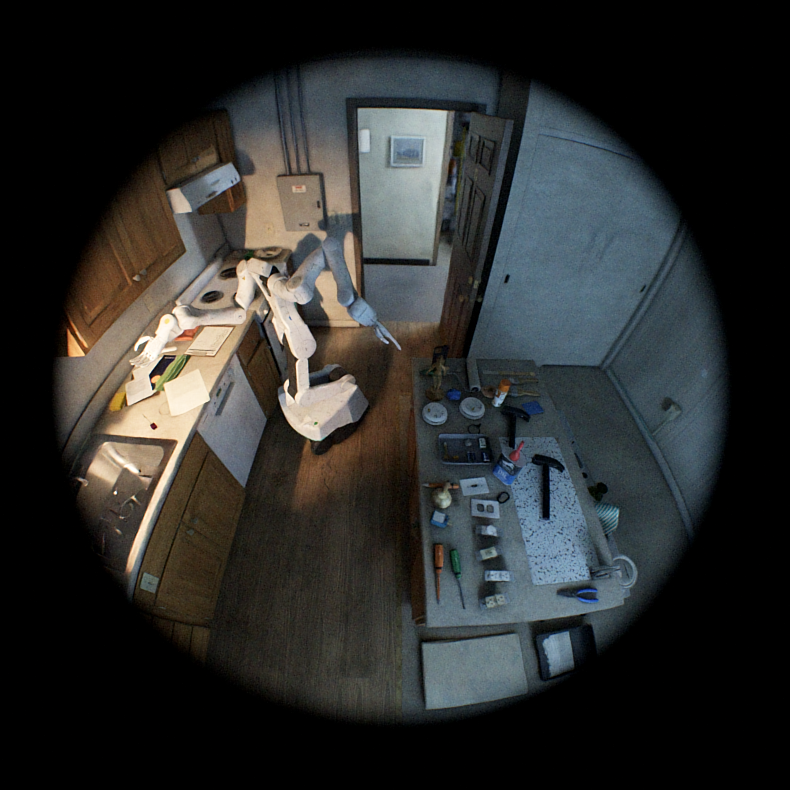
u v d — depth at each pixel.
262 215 2.548
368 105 1.947
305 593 1.687
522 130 1.572
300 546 1.874
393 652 1.492
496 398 1.486
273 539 1.895
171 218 1.533
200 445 1.484
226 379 1.766
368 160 3.508
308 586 1.714
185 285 2.166
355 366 3.019
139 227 1.299
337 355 3.126
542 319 2.603
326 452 2.350
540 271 2.265
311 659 1.451
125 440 1.325
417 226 4.134
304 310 3.316
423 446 1.357
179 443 1.332
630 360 2.685
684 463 2.014
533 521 1.130
